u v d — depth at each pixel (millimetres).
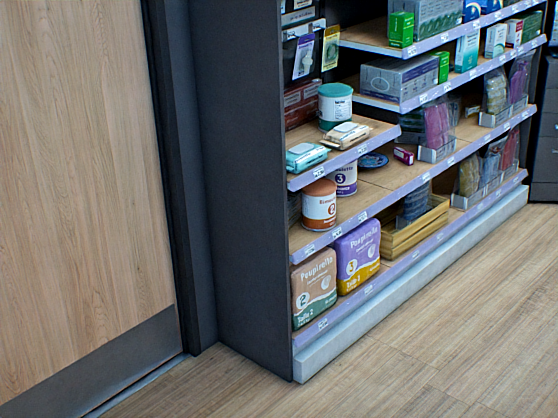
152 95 2407
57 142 2194
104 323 2554
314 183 2621
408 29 2625
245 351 2865
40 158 2167
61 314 2399
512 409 2577
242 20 2196
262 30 2155
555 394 2637
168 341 2832
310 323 2732
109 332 2584
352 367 2804
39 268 2280
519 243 3575
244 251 2624
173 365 2845
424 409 2592
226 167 2514
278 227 2444
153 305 2711
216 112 2441
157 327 2762
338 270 2816
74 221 2328
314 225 2612
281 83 2195
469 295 3200
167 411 2626
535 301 3144
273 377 2768
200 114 2503
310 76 2867
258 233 2530
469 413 2567
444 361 2817
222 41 2291
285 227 2425
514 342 2904
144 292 2656
